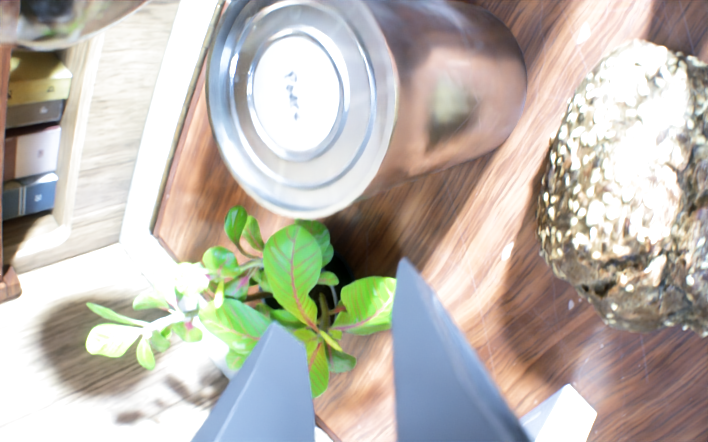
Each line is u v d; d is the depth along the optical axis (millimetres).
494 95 191
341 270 296
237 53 168
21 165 367
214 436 86
